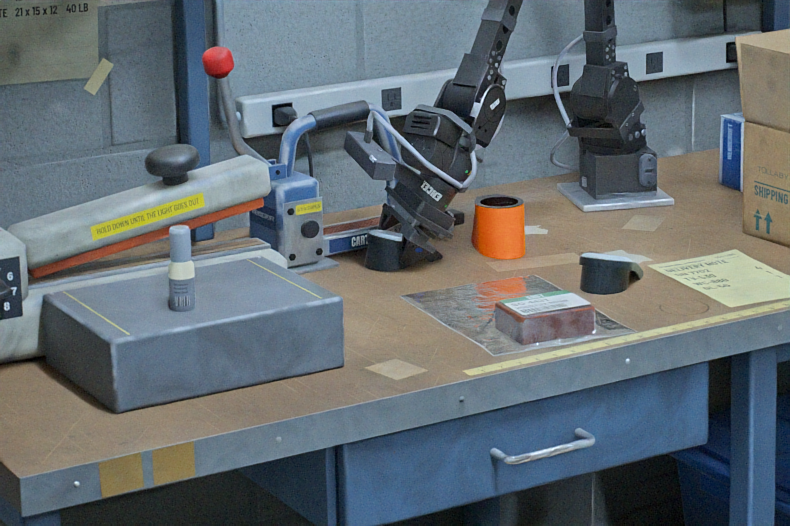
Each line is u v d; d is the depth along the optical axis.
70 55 3.023
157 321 2.491
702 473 3.324
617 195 3.298
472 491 2.588
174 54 3.109
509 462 2.565
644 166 3.288
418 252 2.960
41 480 2.277
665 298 2.841
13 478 2.282
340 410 2.456
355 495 2.501
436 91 3.298
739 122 3.351
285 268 2.691
